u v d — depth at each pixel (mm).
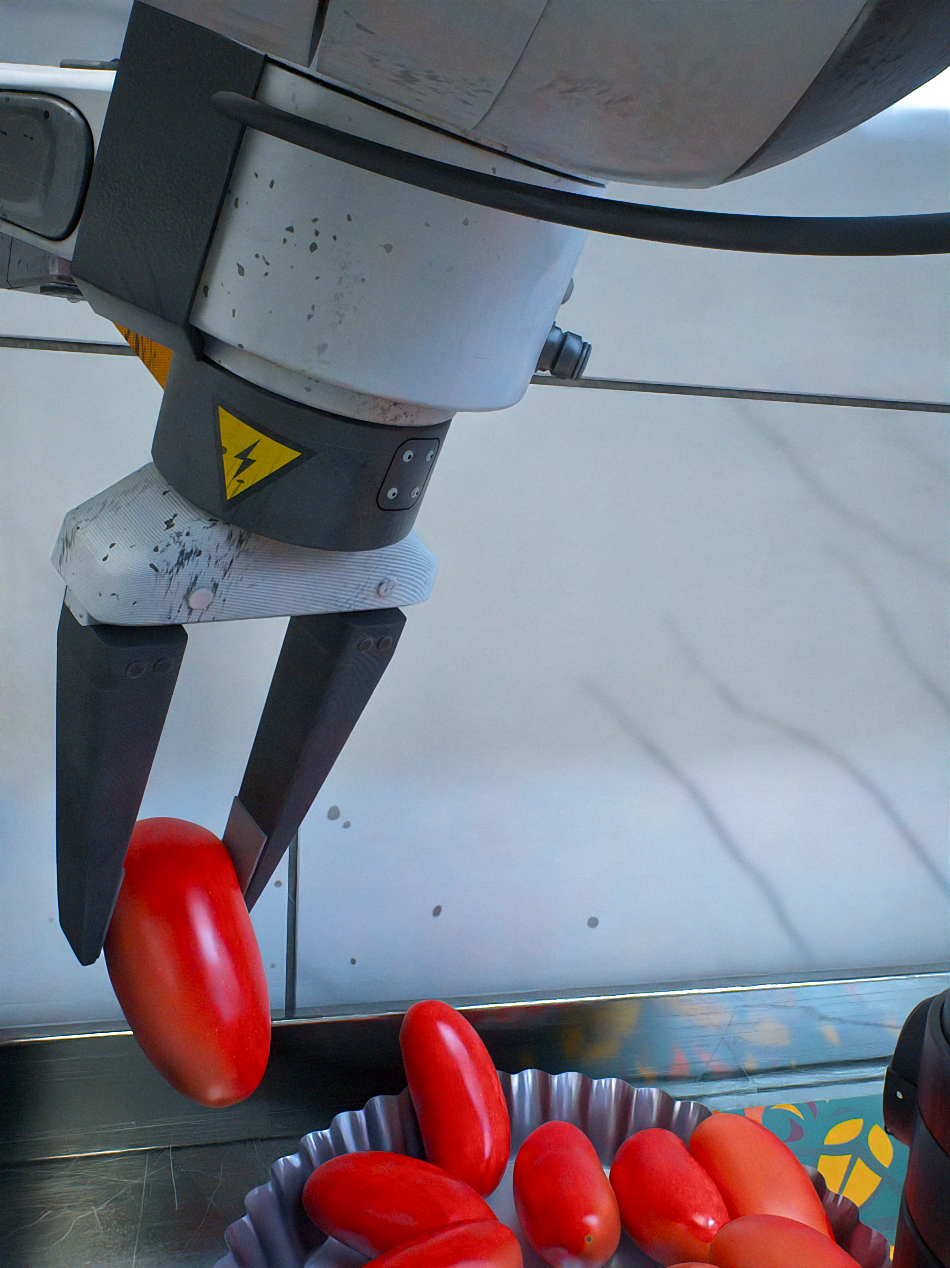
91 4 403
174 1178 460
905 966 566
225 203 179
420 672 480
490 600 481
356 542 224
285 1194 416
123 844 264
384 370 189
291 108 169
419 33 101
